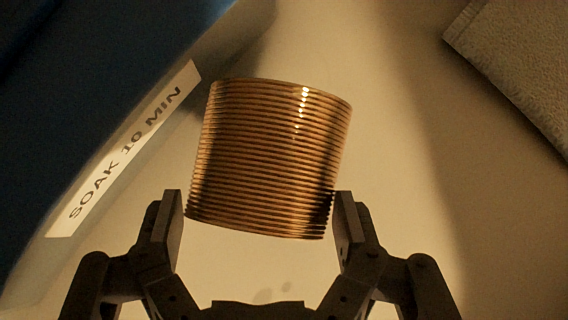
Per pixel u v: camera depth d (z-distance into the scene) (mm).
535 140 278
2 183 179
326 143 184
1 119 184
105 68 189
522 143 277
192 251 264
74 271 261
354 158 275
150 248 158
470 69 286
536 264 263
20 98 186
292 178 177
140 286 156
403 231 267
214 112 186
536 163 275
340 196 194
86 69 188
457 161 275
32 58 190
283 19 290
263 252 264
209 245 265
